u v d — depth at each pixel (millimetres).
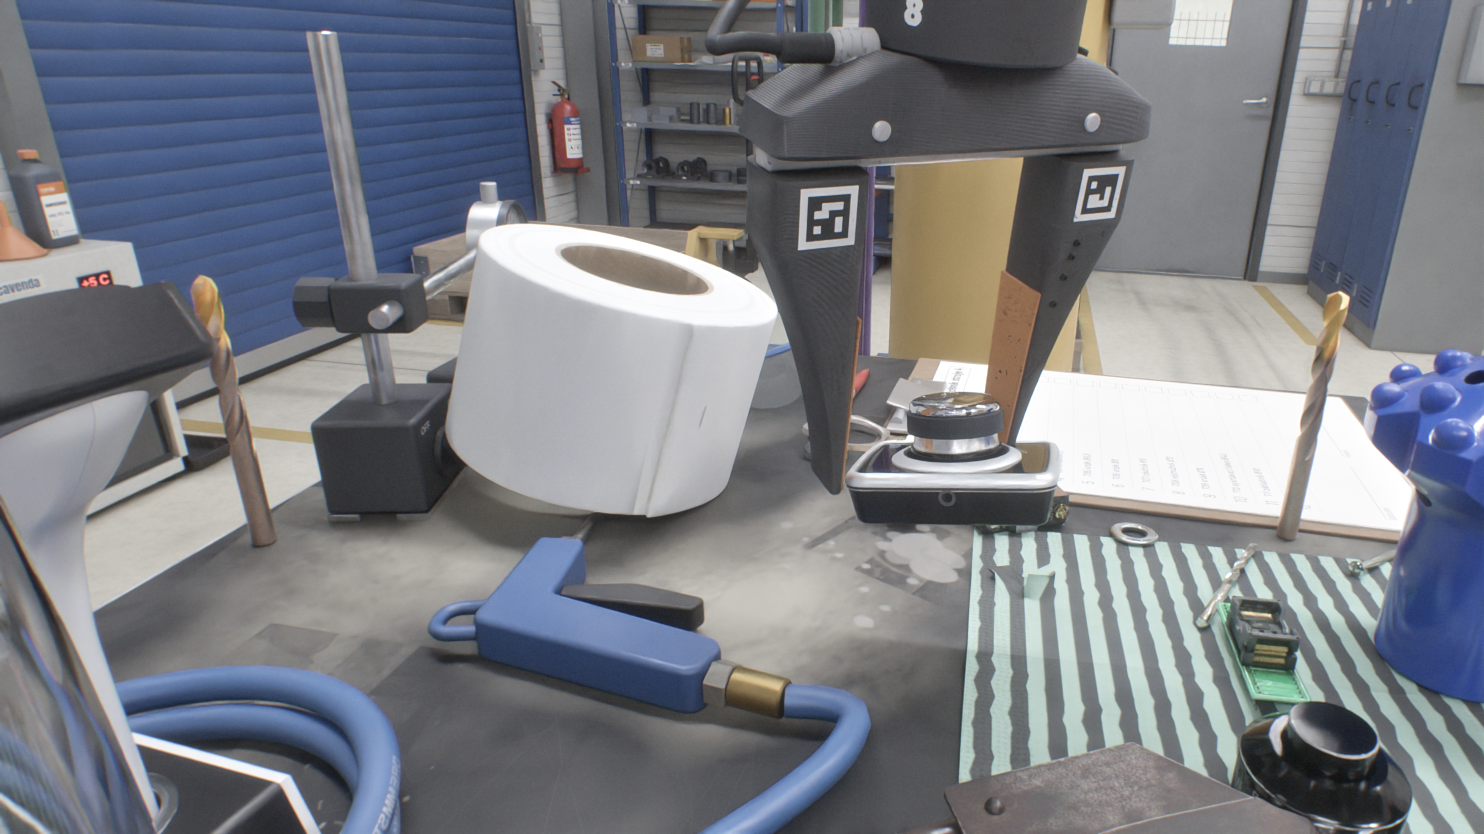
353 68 3784
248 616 382
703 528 464
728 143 5786
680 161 5881
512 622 349
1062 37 247
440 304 4224
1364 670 367
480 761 309
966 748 319
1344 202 4704
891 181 5319
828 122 241
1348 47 5006
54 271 2239
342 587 405
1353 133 4662
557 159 5499
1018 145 273
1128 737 327
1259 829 253
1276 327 4558
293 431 2990
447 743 316
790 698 323
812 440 322
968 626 391
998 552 447
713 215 5969
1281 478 532
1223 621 382
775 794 278
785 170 255
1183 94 5281
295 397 3275
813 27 882
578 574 403
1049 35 243
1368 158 4421
